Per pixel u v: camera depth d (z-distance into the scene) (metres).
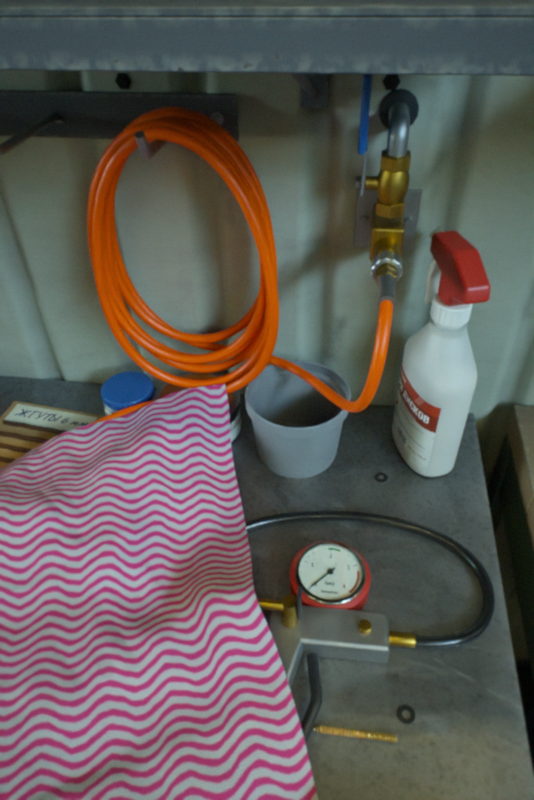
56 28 0.211
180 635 0.487
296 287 0.639
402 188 0.502
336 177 0.559
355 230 0.583
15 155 0.586
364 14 0.195
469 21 0.192
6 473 0.607
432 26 0.194
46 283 0.683
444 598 0.535
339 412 0.646
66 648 0.486
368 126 0.521
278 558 0.570
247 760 0.416
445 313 0.538
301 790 0.418
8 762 0.426
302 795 0.417
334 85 0.513
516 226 0.561
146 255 0.640
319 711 0.465
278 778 0.416
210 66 0.212
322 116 0.533
